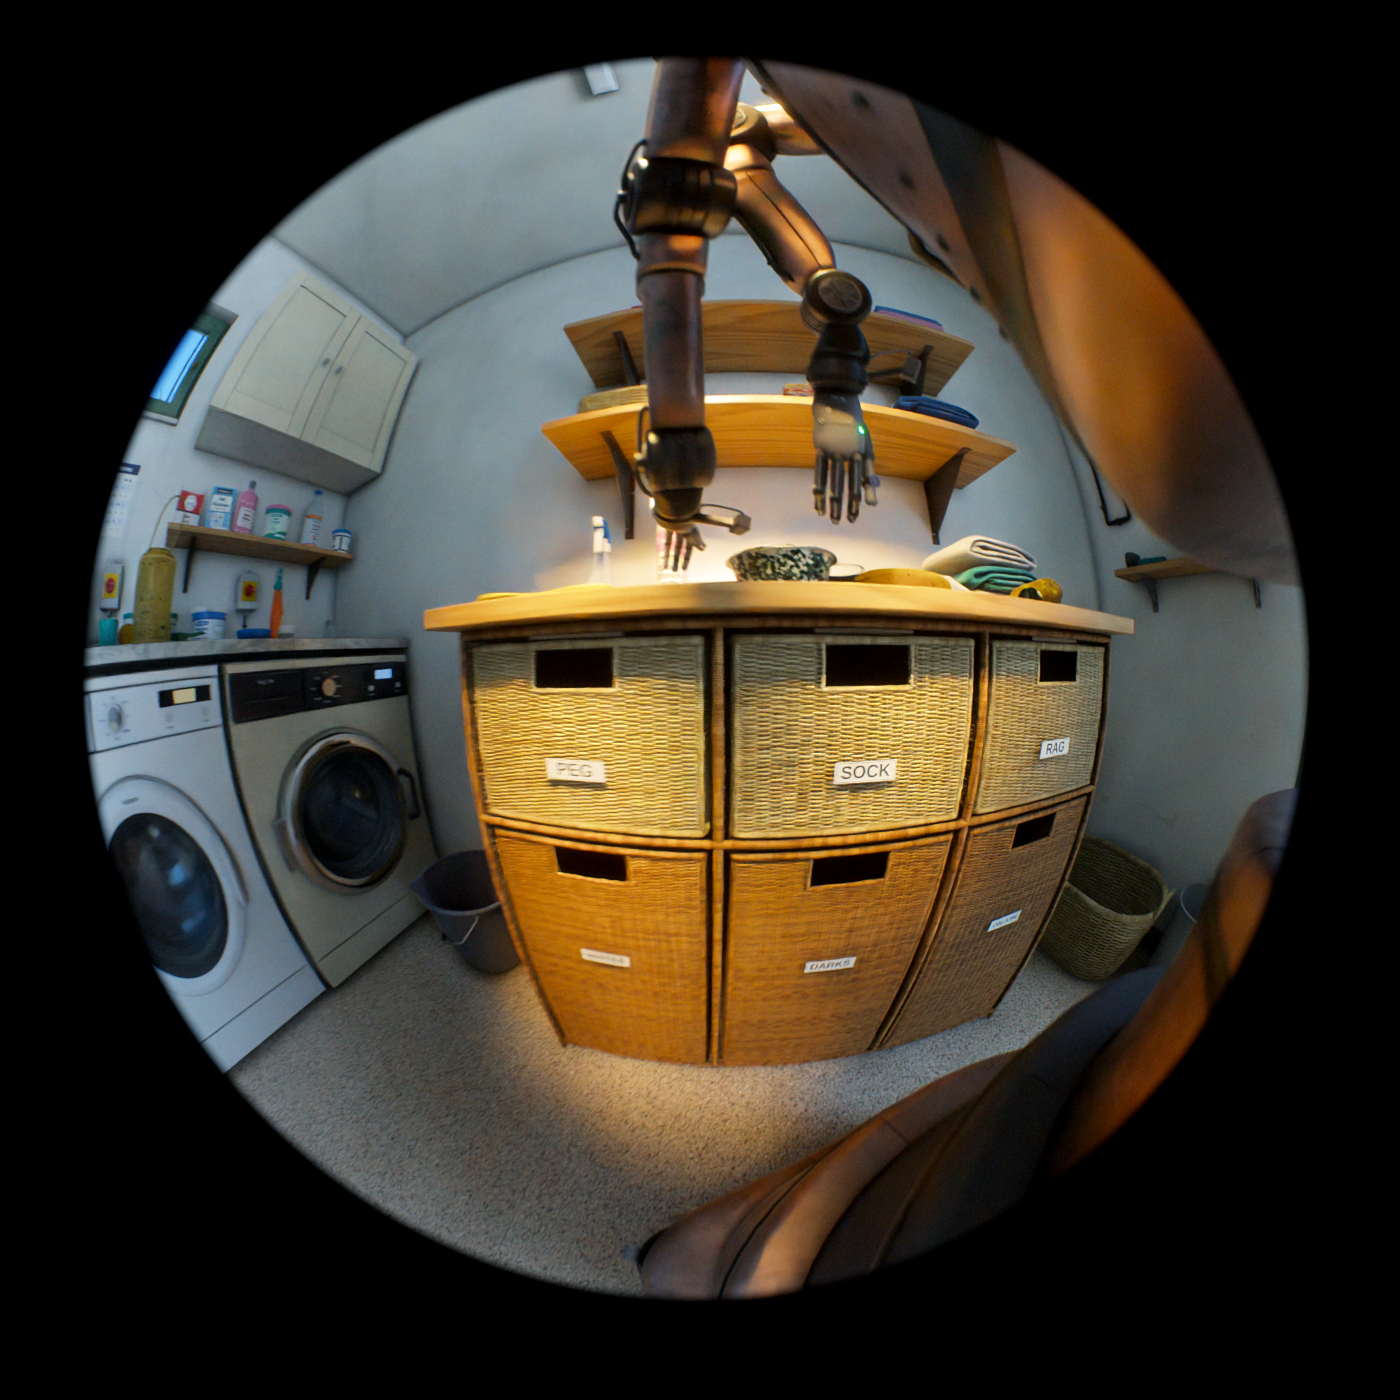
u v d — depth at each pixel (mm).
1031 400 595
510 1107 254
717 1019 400
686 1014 408
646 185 82
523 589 809
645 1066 428
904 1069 326
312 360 307
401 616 860
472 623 345
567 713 384
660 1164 189
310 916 350
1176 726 307
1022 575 478
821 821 367
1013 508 661
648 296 195
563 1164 155
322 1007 236
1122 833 458
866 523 719
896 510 708
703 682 375
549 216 438
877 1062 369
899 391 670
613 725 380
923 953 360
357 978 398
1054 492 628
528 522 796
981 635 329
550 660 608
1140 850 360
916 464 615
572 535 787
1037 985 362
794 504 733
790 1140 229
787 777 365
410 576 847
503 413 781
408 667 869
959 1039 341
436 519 825
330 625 819
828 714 358
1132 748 484
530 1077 346
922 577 364
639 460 317
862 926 369
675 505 368
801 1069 400
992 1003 357
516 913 422
